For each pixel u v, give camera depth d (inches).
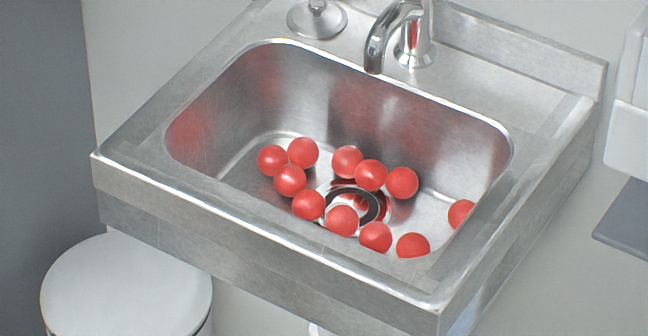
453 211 66.65
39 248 87.46
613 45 64.85
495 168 66.20
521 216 62.51
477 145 66.47
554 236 73.44
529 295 76.84
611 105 66.83
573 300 75.35
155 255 85.45
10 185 82.57
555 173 64.54
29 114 81.62
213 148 68.86
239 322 91.83
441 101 66.35
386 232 65.78
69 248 90.30
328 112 70.06
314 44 68.81
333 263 59.56
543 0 65.42
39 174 84.61
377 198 68.88
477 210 61.67
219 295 91.27
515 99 66.36
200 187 62.44
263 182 69.57
